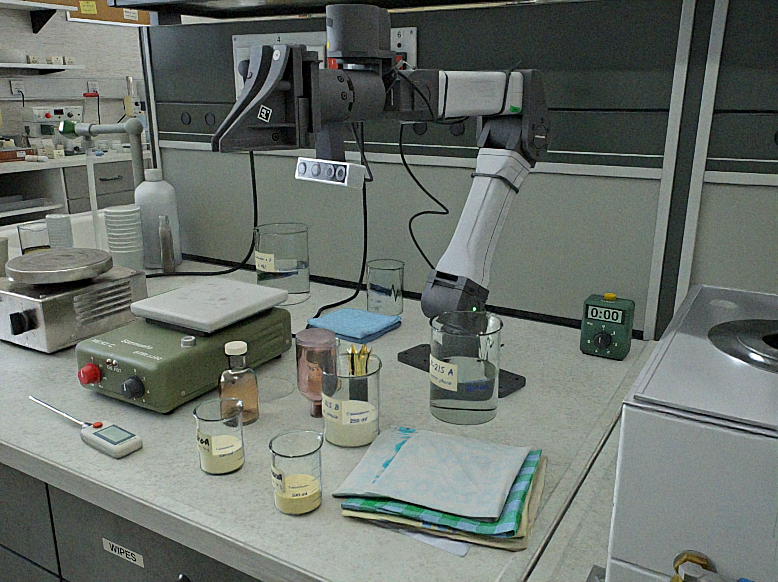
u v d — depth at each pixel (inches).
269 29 54.77
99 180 158.19
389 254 54.35
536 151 38.45
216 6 61.84
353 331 44.88
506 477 27.69
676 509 19.07
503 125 38.68
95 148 179.61
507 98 36.65
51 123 165.07
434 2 56.08
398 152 51.52
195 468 30.36
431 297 38.10
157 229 61.90
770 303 27.16
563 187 45.88
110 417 35.03
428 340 45.42
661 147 42.07
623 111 42.86
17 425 34.28
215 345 36.83
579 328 47.77
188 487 28.94
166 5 61.33
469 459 29.69
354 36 28.59
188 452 31.68
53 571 35.65
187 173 63.62
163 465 30.62
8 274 43.92
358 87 29.05
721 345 22.63
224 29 57.08
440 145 49.62
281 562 24.42
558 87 44.33
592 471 29.95
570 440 32.71
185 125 62.07
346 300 53.09
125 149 177.28
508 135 38.40
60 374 40.23
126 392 34.09
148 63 62.28
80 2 178.82
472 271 37.30
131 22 192.65
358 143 31.93
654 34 40.76
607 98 42.97
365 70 30.10
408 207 52.39
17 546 37.01
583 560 24.53
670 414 18.58
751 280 41.47
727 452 17.98
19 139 160.09
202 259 65.62
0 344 44.88
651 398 18.90
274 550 24.86
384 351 43.56
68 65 167.13
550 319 48.82
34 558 36.36
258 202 60.05
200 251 65.32
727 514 18.39
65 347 44.33
